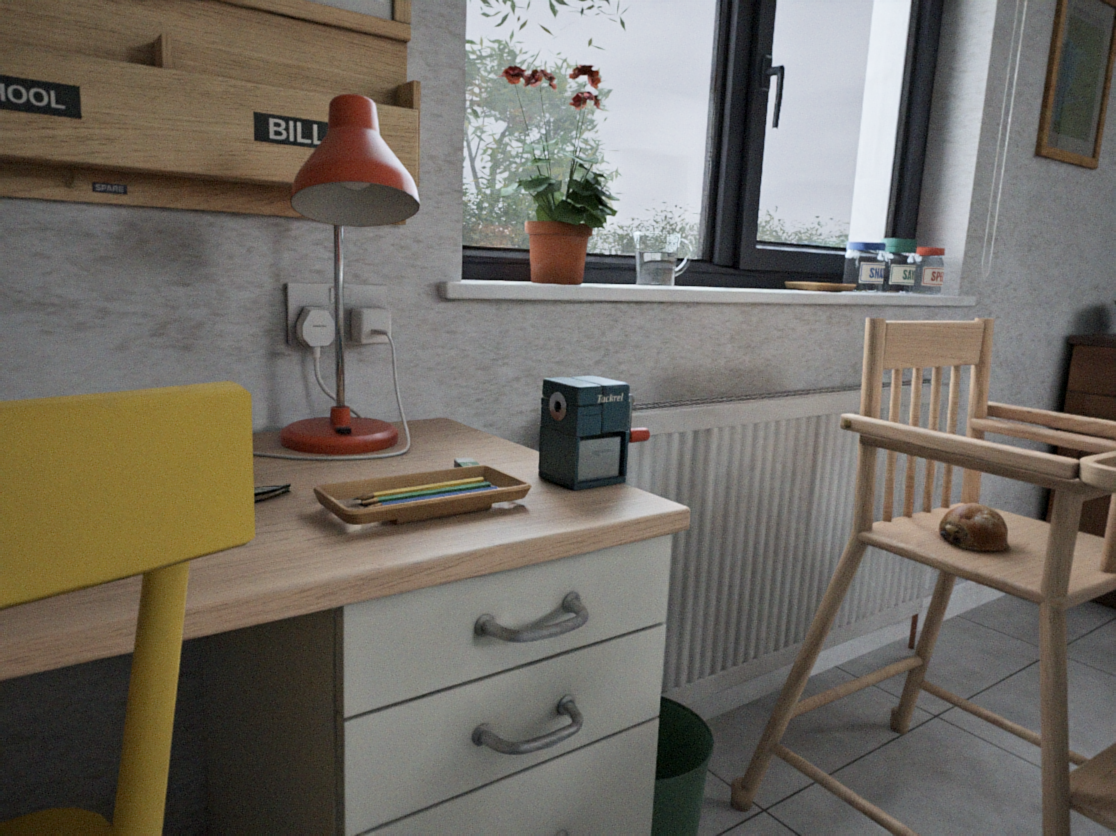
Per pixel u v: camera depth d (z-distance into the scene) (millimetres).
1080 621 2383
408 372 1215
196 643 1097
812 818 1461
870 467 1299
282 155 980
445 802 716
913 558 1238
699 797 1174
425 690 681
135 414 313
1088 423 1353
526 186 1310
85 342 959
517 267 1461
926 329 1349
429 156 1176
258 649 838
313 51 1043
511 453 1022
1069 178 2366
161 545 329
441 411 1260
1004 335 2296
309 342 1083
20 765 996
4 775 987
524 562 703
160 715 369
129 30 921
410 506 718
